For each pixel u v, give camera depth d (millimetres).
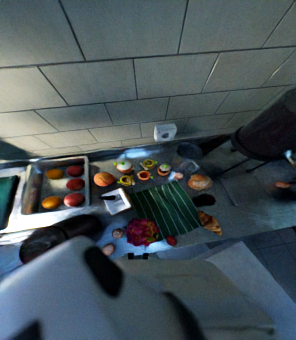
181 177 523
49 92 280
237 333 73
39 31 189
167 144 577
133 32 206
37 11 171
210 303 87
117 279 58
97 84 279
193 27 211
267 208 479
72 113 346
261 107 448
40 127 379
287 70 318
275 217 464
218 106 409
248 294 423
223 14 201
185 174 550
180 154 535
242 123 534
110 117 384
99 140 494
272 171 555
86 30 195
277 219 460
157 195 492
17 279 52
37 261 57
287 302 413
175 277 117
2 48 201
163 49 235
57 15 177
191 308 85
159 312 52
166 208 473
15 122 346
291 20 222
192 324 55
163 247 420
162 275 119
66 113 343
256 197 496
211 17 203
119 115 380
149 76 280
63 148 510
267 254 1127
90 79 267
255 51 263
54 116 347
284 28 232
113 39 210
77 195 475
